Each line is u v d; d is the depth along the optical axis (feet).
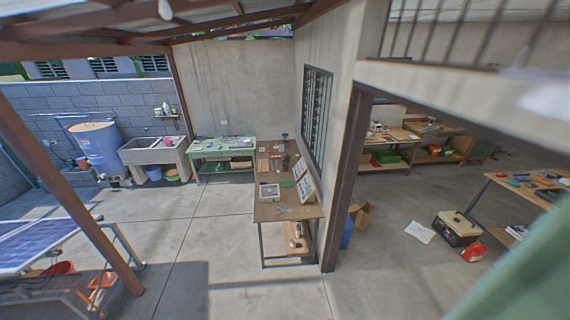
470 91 1.649
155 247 8.172
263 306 6.244
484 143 12.295
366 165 12.359
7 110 3.401
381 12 3.283
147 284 6.891
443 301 6.282
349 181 4.981
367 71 3.247
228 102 11.456
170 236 8.652
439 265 7.311
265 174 8.005
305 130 8.729
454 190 11.067
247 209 10.028
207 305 6.294
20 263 4.161
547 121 1.209
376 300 6.338
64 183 4.284
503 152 14.852
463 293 6.475
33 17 3.805
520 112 1.334
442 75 1.898
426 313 6.008
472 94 1.635
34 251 4.511
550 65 11.936
